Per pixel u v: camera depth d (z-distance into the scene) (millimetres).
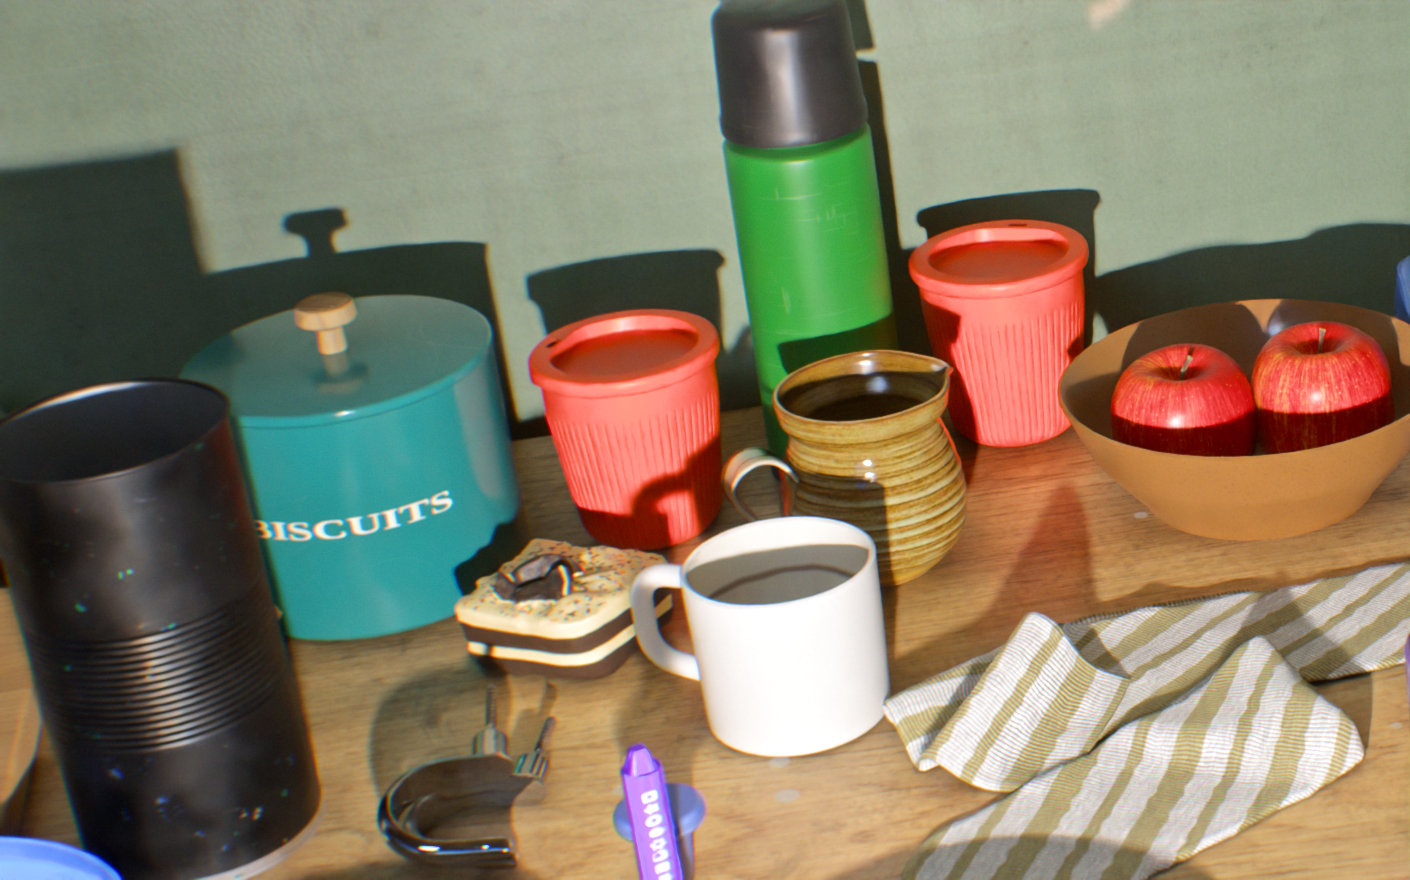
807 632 1272
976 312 1529
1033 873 1198
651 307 1642
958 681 1323
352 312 1426
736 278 1645
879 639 1310
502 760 1261
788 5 1455
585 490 1476
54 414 1227
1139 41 1635
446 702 1367
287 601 1419
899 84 1617
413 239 1598
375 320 1472
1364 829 1217
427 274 1608
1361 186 1699
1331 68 1665
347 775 1312
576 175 1602
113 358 1592
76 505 1151
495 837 1220
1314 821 1225
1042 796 1249
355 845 1258
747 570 1342
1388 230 1714
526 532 1492
